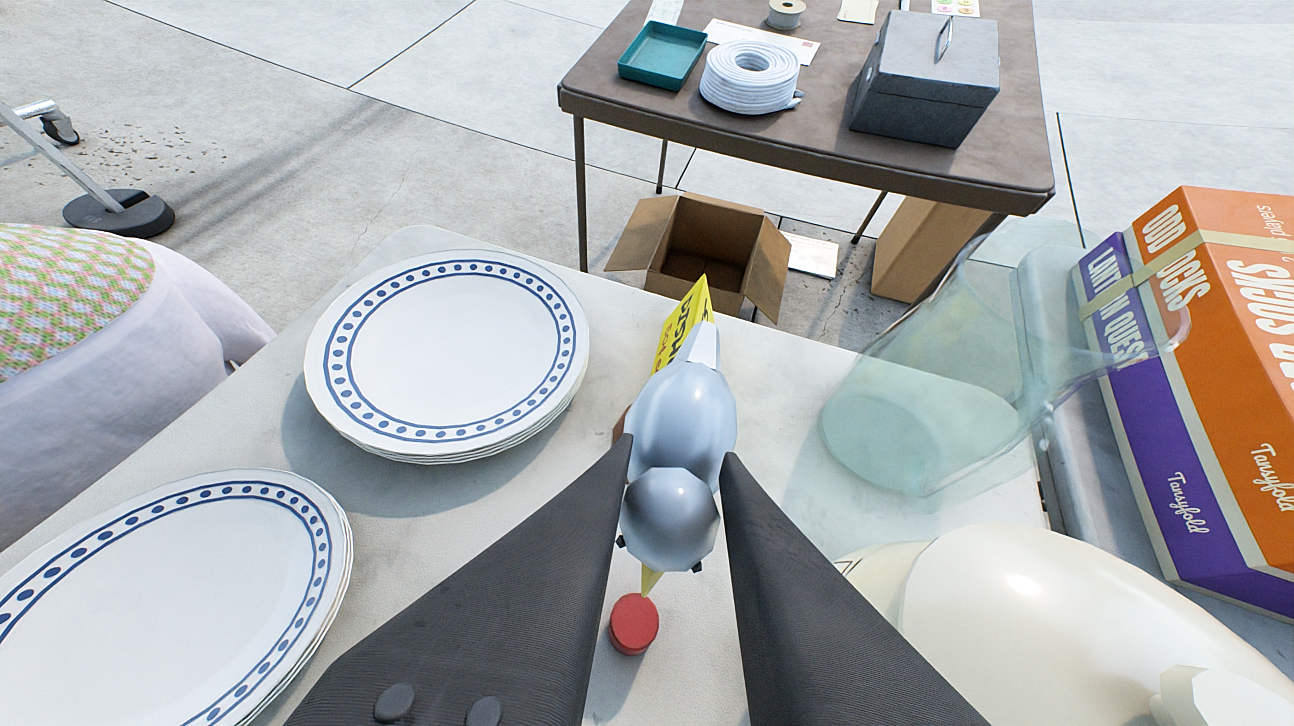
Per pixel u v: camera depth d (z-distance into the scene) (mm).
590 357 516
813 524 428
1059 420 514
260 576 363
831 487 449
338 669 69
